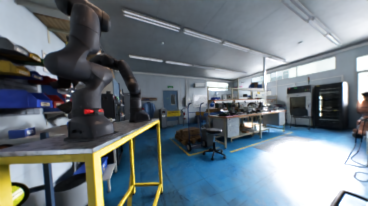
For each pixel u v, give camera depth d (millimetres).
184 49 3413
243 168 1675
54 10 983
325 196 1123
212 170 1659
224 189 1275
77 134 459
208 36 2761
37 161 345
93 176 342
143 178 1542
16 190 587
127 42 2927
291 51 3869
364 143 2411
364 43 3364
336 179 1356
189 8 1994
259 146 2495
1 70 661
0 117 729
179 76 6060
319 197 1114
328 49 3842
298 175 1461
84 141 421
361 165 1619
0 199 356
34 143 429
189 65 4653
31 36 986
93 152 343
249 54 3958
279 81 5434
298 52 3972
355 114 3591
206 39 2829
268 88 5900
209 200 1136
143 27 2411
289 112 4582
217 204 1086
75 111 469
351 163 1681
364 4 2074
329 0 1959
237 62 4663
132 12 1979
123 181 1497
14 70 681
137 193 1273
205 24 2404
